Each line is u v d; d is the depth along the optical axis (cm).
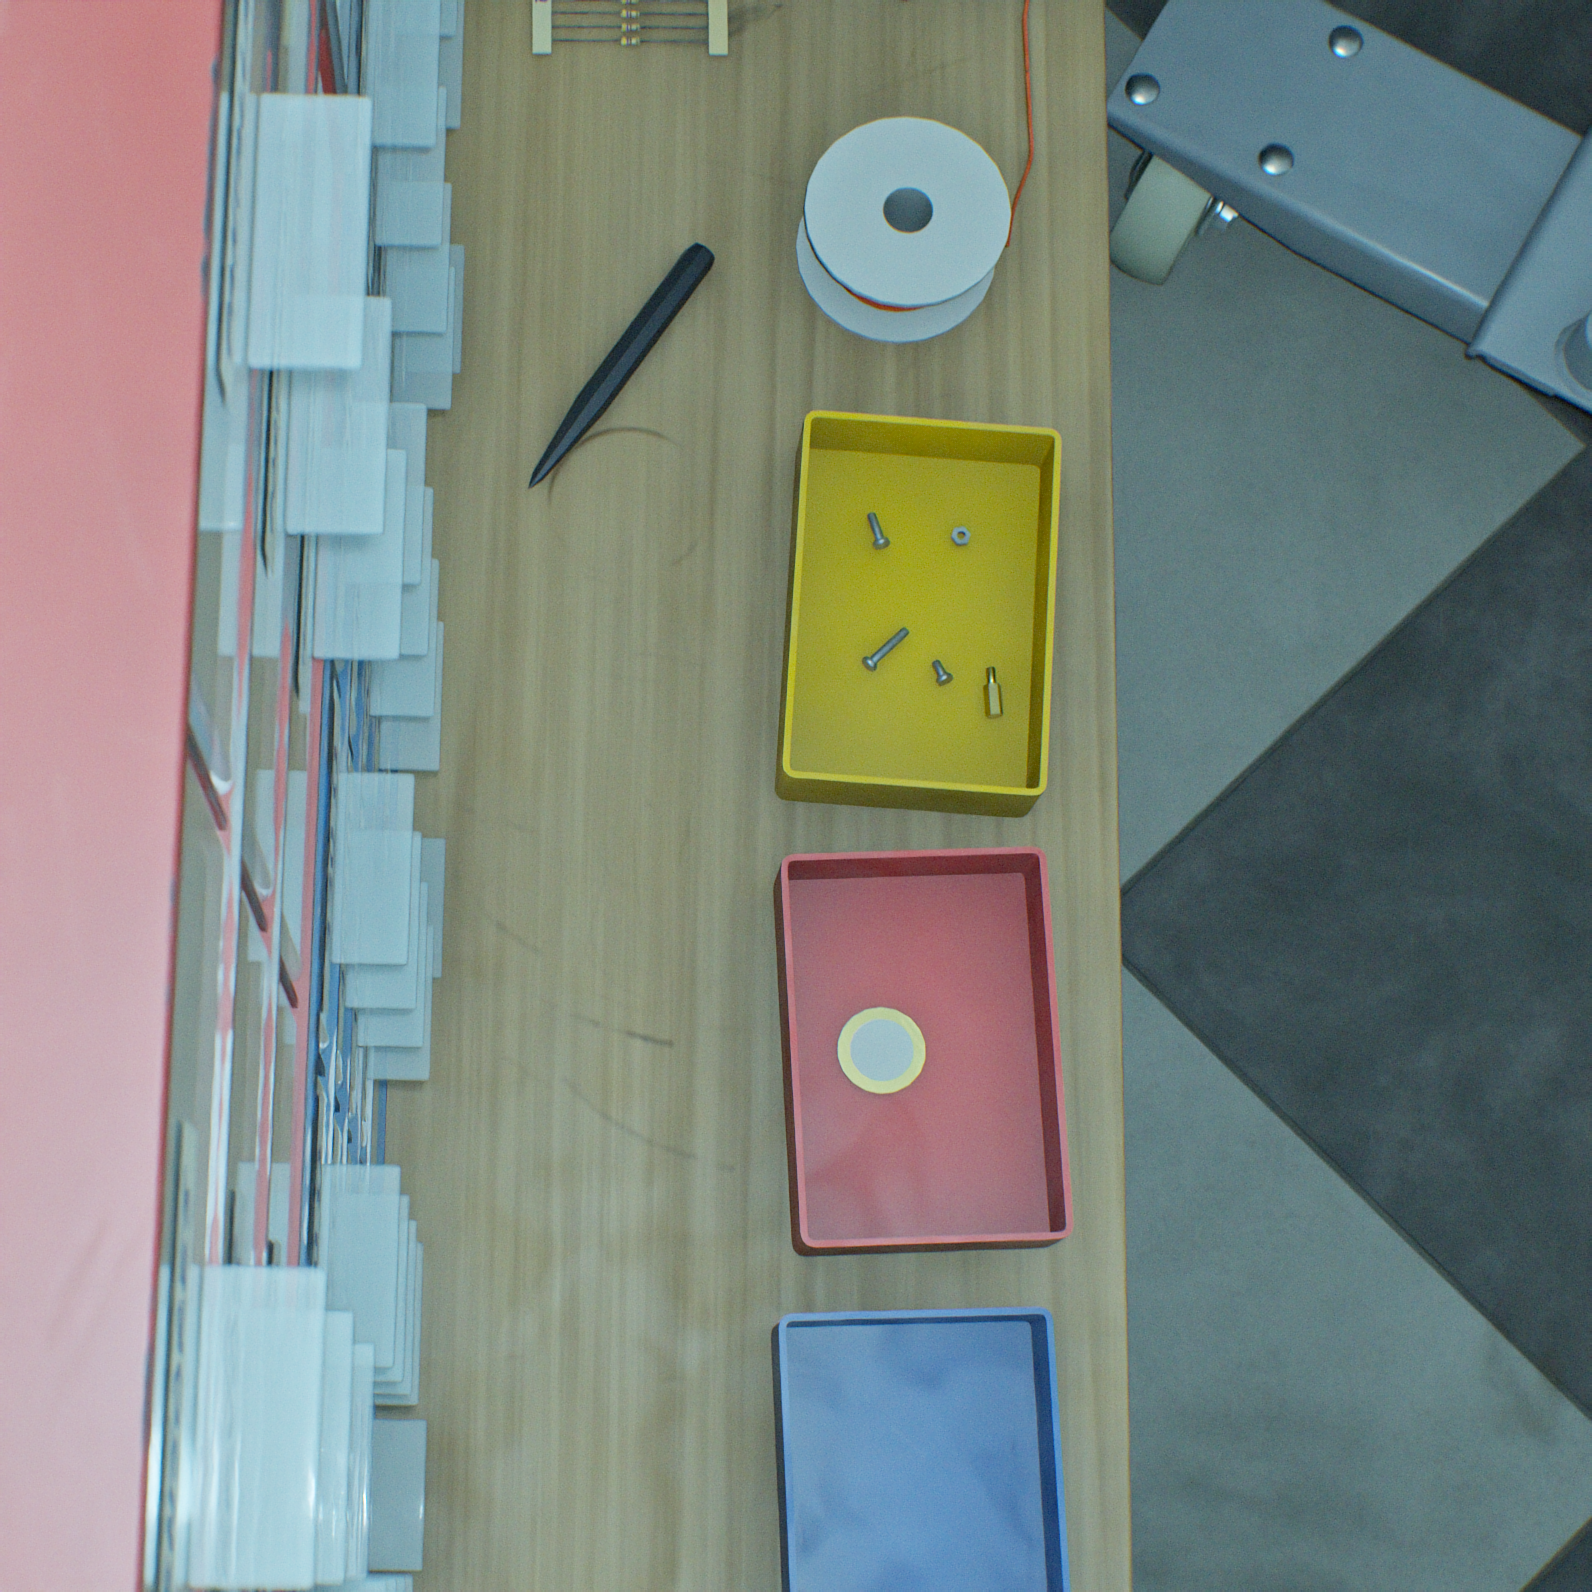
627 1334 92.5
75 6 39.5
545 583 97.6
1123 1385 92.6
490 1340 92.4
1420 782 180.0
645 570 97.8
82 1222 36.1
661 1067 94.3
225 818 44.8
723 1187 93.6
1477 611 182.4
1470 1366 172.7
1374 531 183.3
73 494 38.1
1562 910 178.6
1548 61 190.4
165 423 38.3
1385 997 177.2
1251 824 179.2
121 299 38.7
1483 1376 172.6
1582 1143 175.6
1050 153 101.3
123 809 37.2
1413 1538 170.5
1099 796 96.5
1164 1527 170.3
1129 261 180.1
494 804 96.0
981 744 96.6
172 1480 38.8
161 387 38.4
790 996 91.8
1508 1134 175.6
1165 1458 171.1
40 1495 35.4
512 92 101.3
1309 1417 171.8
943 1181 93.6
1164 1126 175.2
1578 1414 172.2
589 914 95.3
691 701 96.9
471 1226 93.1
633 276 100.0
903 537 98.0
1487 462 184.5
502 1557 91.0
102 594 37.8
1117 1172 94.0
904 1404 92.1
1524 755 180.5
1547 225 166.3
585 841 95.8
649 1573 91.0
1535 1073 176.4
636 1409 92.0
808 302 99.9
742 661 97.2
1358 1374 172.4
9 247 38.8
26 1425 35.6
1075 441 99.1
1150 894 178.2
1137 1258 173.5
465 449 98.5
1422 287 171.6
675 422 98.9
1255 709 180.8
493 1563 91.0
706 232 100.4
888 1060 94.1
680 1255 93.1
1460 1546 170.5
